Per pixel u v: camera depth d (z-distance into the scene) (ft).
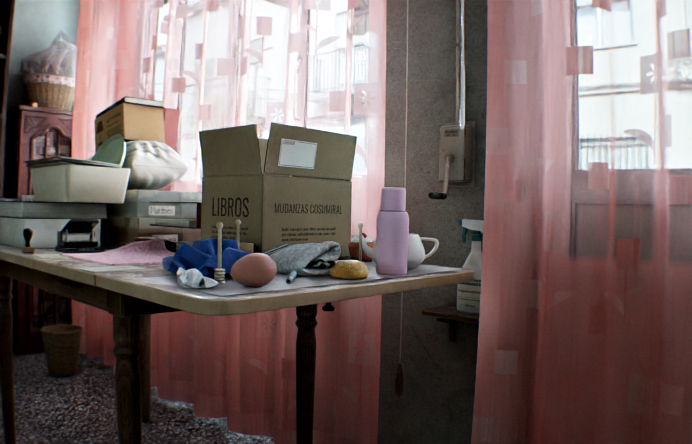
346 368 6.012
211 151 5.236
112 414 7.781
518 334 4.966
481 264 5.455
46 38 11.431
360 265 3.878
